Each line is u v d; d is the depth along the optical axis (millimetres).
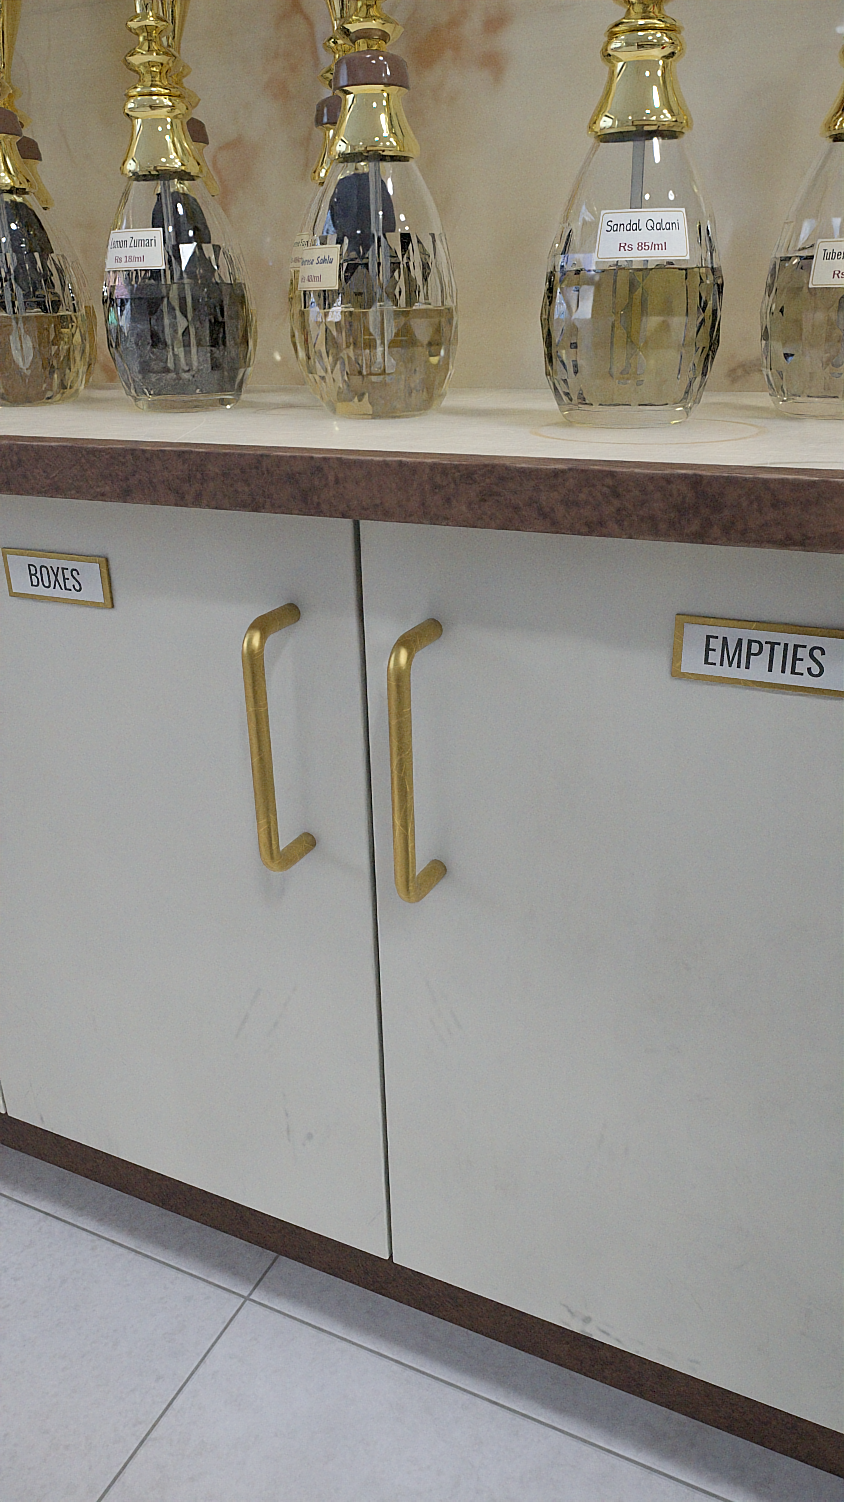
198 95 723
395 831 477
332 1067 605
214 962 616
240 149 724
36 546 561
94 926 650
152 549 528
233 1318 716
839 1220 496
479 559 455
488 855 507
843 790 424
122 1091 697
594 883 488
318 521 482
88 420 568
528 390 687
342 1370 679
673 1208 535
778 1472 615
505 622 460
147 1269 754
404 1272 710
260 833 512
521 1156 567
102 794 606
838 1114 476
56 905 658
